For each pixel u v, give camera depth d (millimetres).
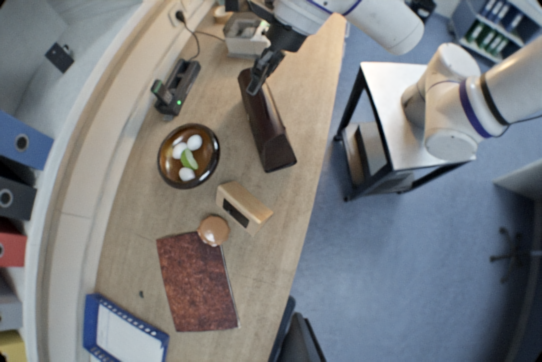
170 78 749
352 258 1295
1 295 155
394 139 704
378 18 295
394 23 294
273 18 362
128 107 657
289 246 631
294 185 673
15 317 159
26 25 234
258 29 745
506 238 1165
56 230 452
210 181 699
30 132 194
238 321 571
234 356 556
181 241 642
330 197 1400
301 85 758
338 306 1227
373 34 335
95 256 644
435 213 1301
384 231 1314
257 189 680
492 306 1046
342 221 1357
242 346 564
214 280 605
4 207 164
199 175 623
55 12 294
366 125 1158
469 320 1058
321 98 739
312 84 756
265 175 688
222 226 631
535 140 1315
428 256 1237
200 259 624
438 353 1032
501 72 273
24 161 193
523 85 228
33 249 211
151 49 663
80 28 325
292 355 509
